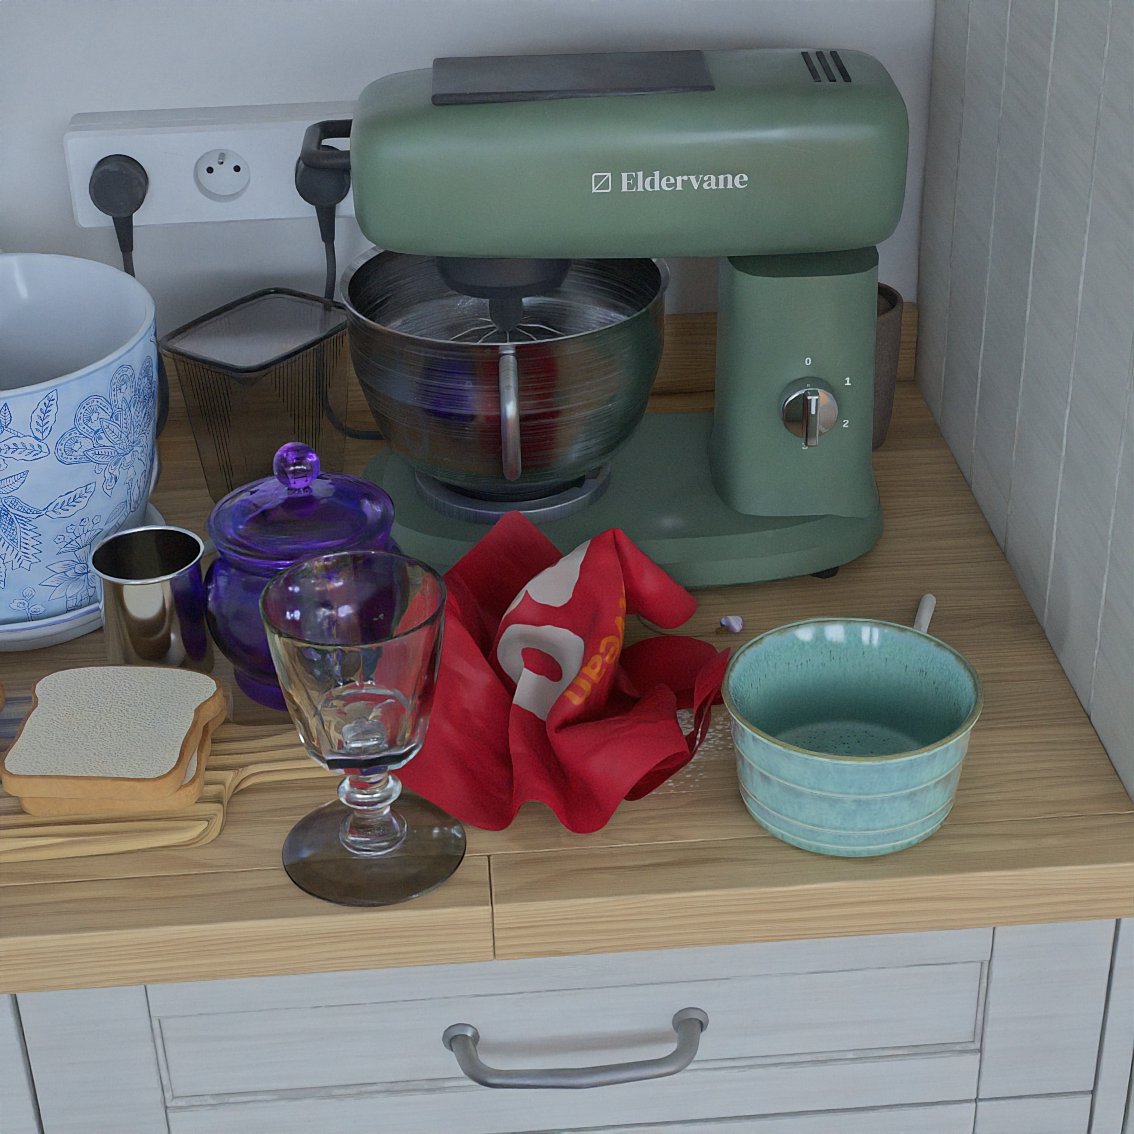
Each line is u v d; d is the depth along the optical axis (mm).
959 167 1445
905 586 1351
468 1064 1133
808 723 1194
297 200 1481
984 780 1166
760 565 1330
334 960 1091
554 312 1448
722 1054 1180
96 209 1473
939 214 1510
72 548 1265
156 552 1280
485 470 1309
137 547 1275
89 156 1453
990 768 1176
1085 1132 1225
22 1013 1119
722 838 1126
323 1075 1165
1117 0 1095
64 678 1205
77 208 1471
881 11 1492
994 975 1158
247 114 1472
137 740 1148
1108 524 1161
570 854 1117
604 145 1232
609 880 1097
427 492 1377
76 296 1350
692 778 1174
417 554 1337
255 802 1164
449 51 1482
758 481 1353
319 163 1259
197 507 1466
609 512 1367
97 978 1085
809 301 1292
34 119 1484
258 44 1469
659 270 1349
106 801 1130
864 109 1235
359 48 1476
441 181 1240
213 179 1484
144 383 1259
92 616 1299
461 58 1300
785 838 1114
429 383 1275
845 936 1110
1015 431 1342
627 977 1138
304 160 1264
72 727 1161
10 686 1272
